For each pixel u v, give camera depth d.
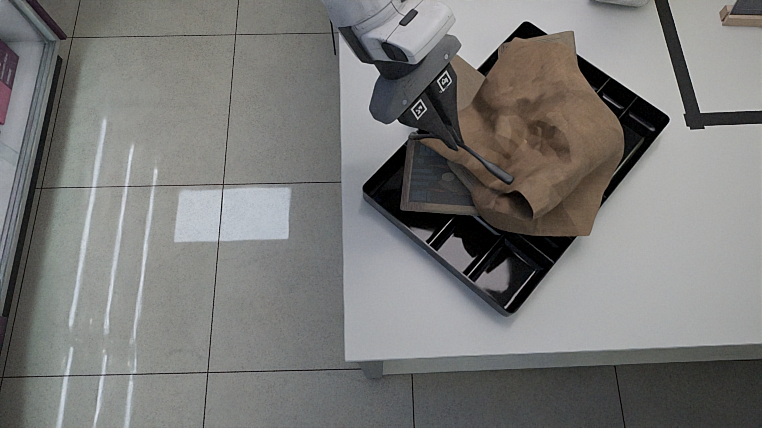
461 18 0.910
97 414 1.497
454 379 1.529
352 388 1.521
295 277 1.629
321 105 1.830
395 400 1.510
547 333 0.733
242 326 1.579
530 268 0.761
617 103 0.849
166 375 1.532
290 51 1.904
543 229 0.719
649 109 0.818
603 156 0.679
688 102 0.855
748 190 0.804
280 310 1.595
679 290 0.753
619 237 0.779
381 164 0.818
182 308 1.597
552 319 0.739
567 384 1.525
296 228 1.681
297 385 1.523
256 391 1.518
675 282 0.757
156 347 1.558
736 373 1.535
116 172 1.746
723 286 0.755
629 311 0.743
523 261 0.765
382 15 0.516
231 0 1.979
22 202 1.586
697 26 0.905
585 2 0.921
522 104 0.702
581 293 0.751
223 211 1.700
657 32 0.900
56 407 1.503
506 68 0.745
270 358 1.548
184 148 1.775
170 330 1.575
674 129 0.839
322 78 1.866
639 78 0.870
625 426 1.487
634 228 0.784
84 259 1.647
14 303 1.601
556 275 0.760
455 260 0.765
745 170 0.815
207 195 1.719
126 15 1.956
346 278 0.758
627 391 1.519
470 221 0.785
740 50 0.888
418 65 0.578
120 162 1.758
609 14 0.913
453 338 0.730
